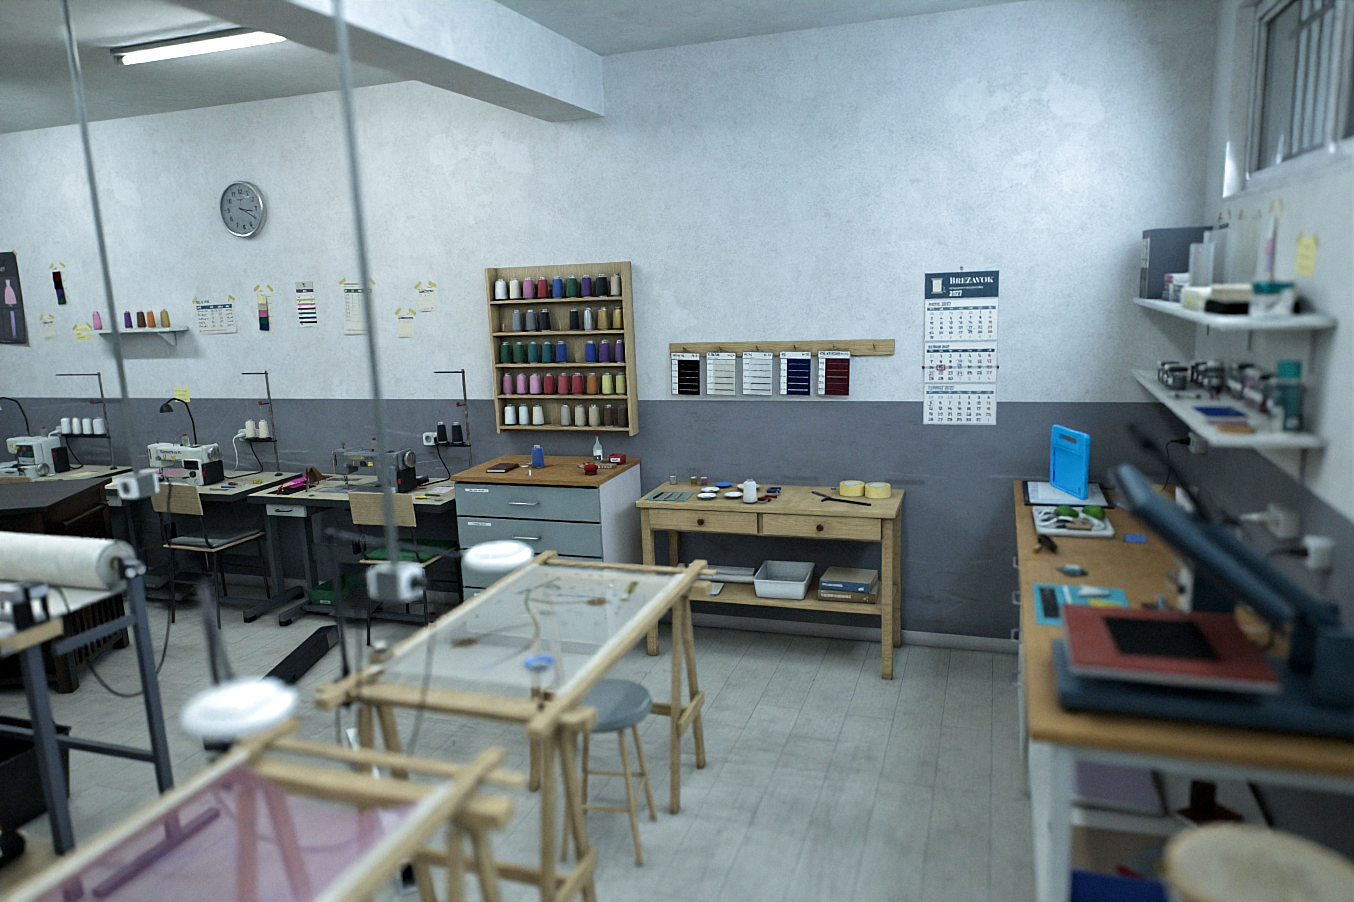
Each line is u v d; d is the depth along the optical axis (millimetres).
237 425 5664
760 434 4577
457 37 3294
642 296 4644
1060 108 3878
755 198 4366
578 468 4594
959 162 4045
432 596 5416
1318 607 1878
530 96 3963
